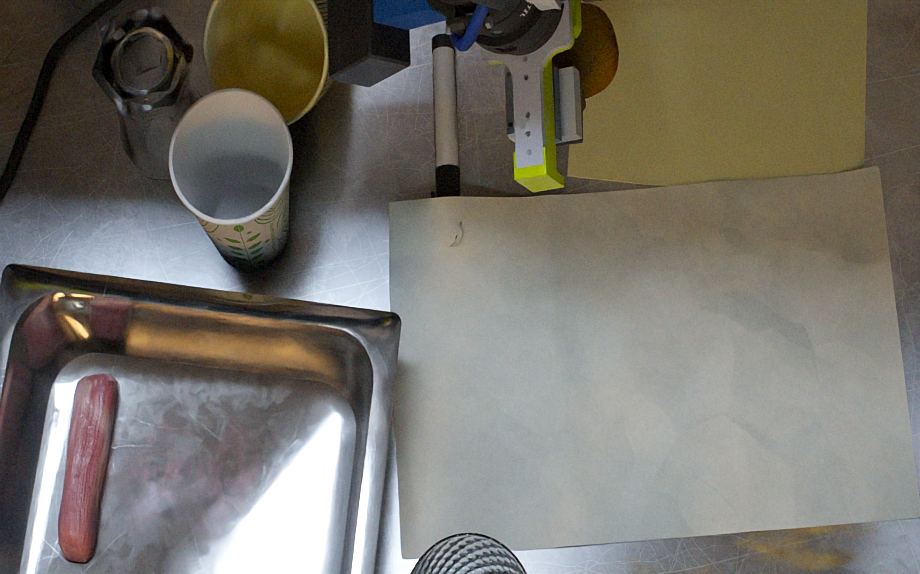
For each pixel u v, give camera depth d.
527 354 1.190
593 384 1.185
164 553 1.151
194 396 1.181
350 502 1.154
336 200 1.222
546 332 1.193
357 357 1.139
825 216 1.219
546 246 1.210
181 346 1.171
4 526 1.126
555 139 1.085
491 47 1.044
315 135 1.236
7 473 1.127
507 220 1.214
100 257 1.210
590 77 1.148
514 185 1.226
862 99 1.244
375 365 1.121
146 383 1.184
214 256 1.210
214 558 1.150
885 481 1.166
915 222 1.219
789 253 1.211
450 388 1.184
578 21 1.074
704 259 1.210
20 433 1.143
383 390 1.116
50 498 1.161
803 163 1.230
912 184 1.227
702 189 1.223
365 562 1.085
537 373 1.186
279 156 1.163
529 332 1.195
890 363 1.188
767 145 1.234
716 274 1.206
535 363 1.188
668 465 1.169
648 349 1.192
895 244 1.214
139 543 1.153
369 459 1.103
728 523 1.158
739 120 1.239
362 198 1.223
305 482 1.165
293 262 1.209
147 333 1.163
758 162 1.230
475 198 1.208
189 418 1.177
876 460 1.170
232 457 1.169
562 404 1.178
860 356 1.191
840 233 1.216
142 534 1.155
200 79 1.248
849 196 1.221
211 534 1.155
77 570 1.148
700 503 1.162
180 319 1.143
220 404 1.180
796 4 1.265
